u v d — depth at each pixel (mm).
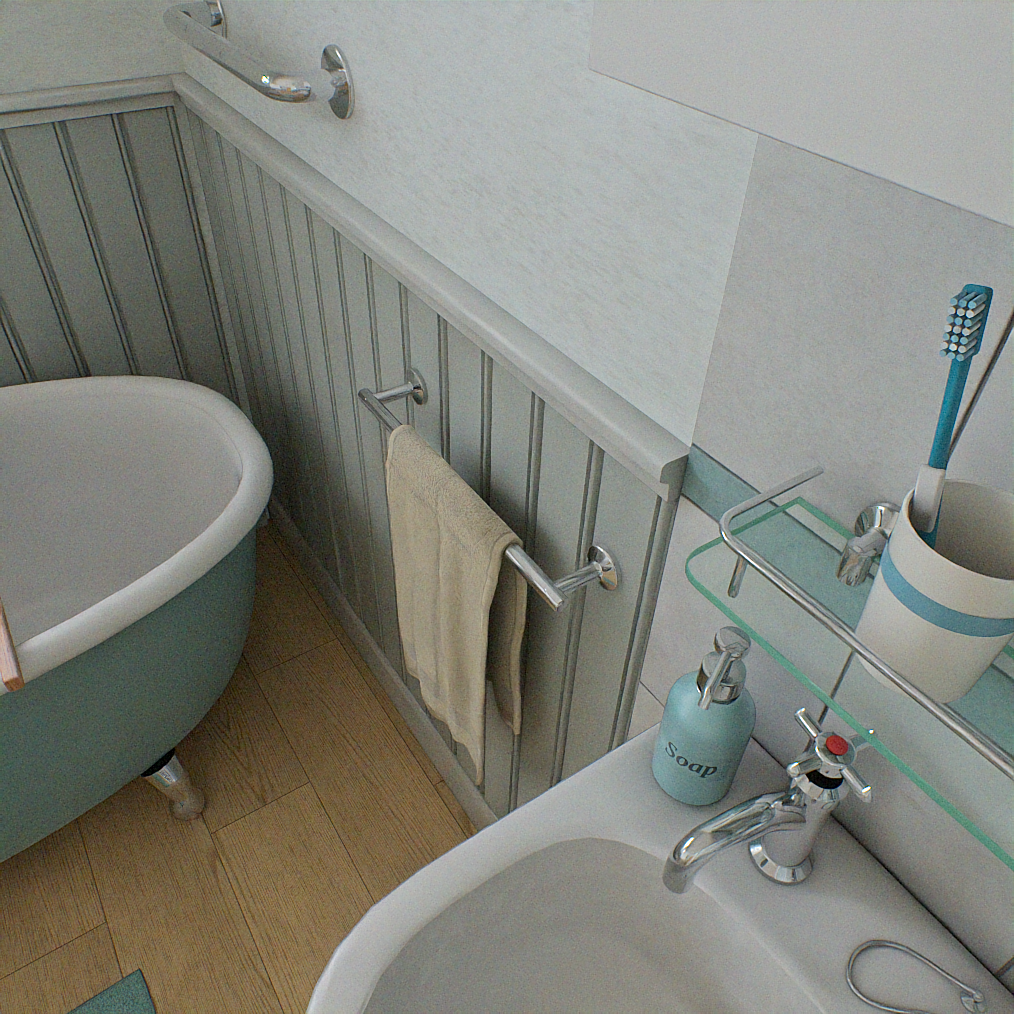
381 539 1385
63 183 1416
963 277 413
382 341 1073
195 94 1337
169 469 1562
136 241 1536
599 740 946
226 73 1259
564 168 659
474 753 1086
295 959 1323
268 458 1331
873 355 472
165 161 1486
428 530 925
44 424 1481
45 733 1135
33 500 1556
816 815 548
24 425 1470
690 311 596
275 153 1136
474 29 695
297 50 1011
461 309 818
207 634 1298
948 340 344
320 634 1828
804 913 586
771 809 537
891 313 453
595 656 881
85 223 1473
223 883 1410
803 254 487
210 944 1336
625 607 792
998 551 412
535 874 633
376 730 1646
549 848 625
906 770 392
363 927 571
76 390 1465
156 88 1396
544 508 860
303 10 957
